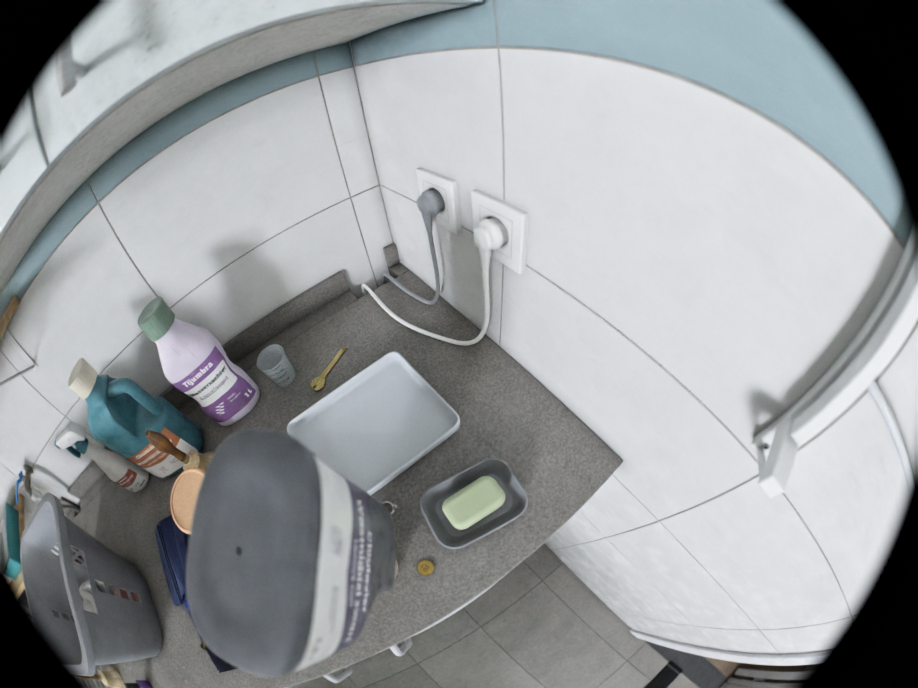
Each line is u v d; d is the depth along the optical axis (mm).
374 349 562
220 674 208
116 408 303
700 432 250
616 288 272
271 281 546
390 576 251
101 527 336
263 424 490
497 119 258
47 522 149
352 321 609
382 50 292
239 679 211
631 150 175
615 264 257
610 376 344
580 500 374
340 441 460
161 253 362
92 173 186
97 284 289
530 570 1018
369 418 480
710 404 227
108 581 187
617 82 142
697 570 320
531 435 440
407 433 460
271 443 163
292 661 90
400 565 349
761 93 59
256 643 91
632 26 95
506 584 996
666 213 183
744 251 140
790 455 119
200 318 482
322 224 542
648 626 606
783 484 110
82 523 327
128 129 144
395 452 443
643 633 664
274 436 166
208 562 120
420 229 537
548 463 412
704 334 206
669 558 385
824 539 90
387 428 467
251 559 124
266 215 459
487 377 506
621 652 704
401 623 298
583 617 853
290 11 96
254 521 137
